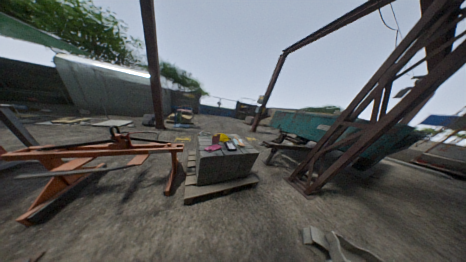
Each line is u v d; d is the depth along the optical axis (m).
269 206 0.872
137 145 0.786
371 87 0.709
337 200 1.061
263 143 1.352
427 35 0.634
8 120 0.761
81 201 0.692
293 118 1.656
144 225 0.618
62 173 0.411
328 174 0.898
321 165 1.128
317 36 1.916
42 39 2.686
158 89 1.991
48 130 1.574
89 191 0.765
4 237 0.491
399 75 0.729
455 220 1.039
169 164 1.217
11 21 2.036
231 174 0.940
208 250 0.554
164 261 0.494
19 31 2.403
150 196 0.799
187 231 0.621
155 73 1.849
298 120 1.576
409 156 2.897
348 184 1.380
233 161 0.843
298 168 1.150
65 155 0.587
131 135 1.859
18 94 3.017
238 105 7.123
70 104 3.654
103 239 0.535
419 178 1.941
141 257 0.495
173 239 0.576
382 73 0.670
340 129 0.980
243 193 0.965
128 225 0.606
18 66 3.360
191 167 1.099
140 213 0.676
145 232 0.587
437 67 0.518
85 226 0.573
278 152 2.148
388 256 0.652
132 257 0.491
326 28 1.813
